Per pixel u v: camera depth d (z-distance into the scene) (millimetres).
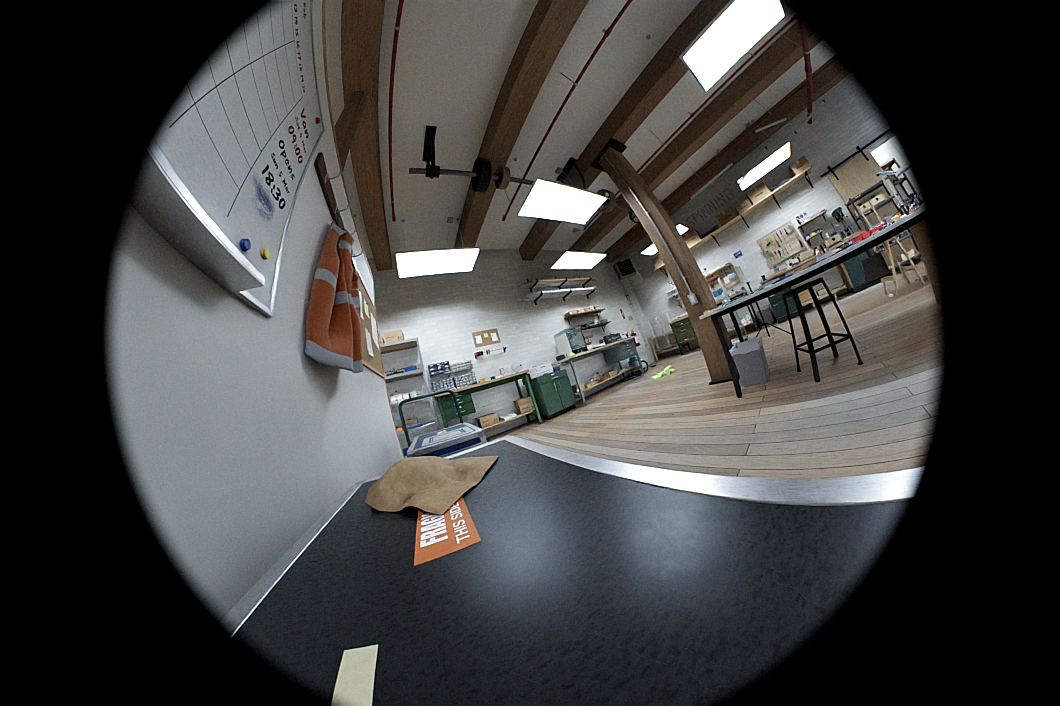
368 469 714
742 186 2669
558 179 3145
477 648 53
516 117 1748
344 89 901
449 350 3592
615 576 88
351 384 827
